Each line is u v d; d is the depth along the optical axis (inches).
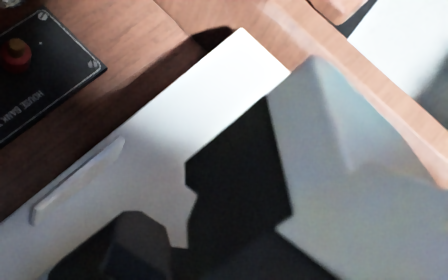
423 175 2.36
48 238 10.74
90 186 11.32
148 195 11.55
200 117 12.53
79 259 2.50
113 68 14.59
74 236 10.87
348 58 13.21
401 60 28.46
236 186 2.04
